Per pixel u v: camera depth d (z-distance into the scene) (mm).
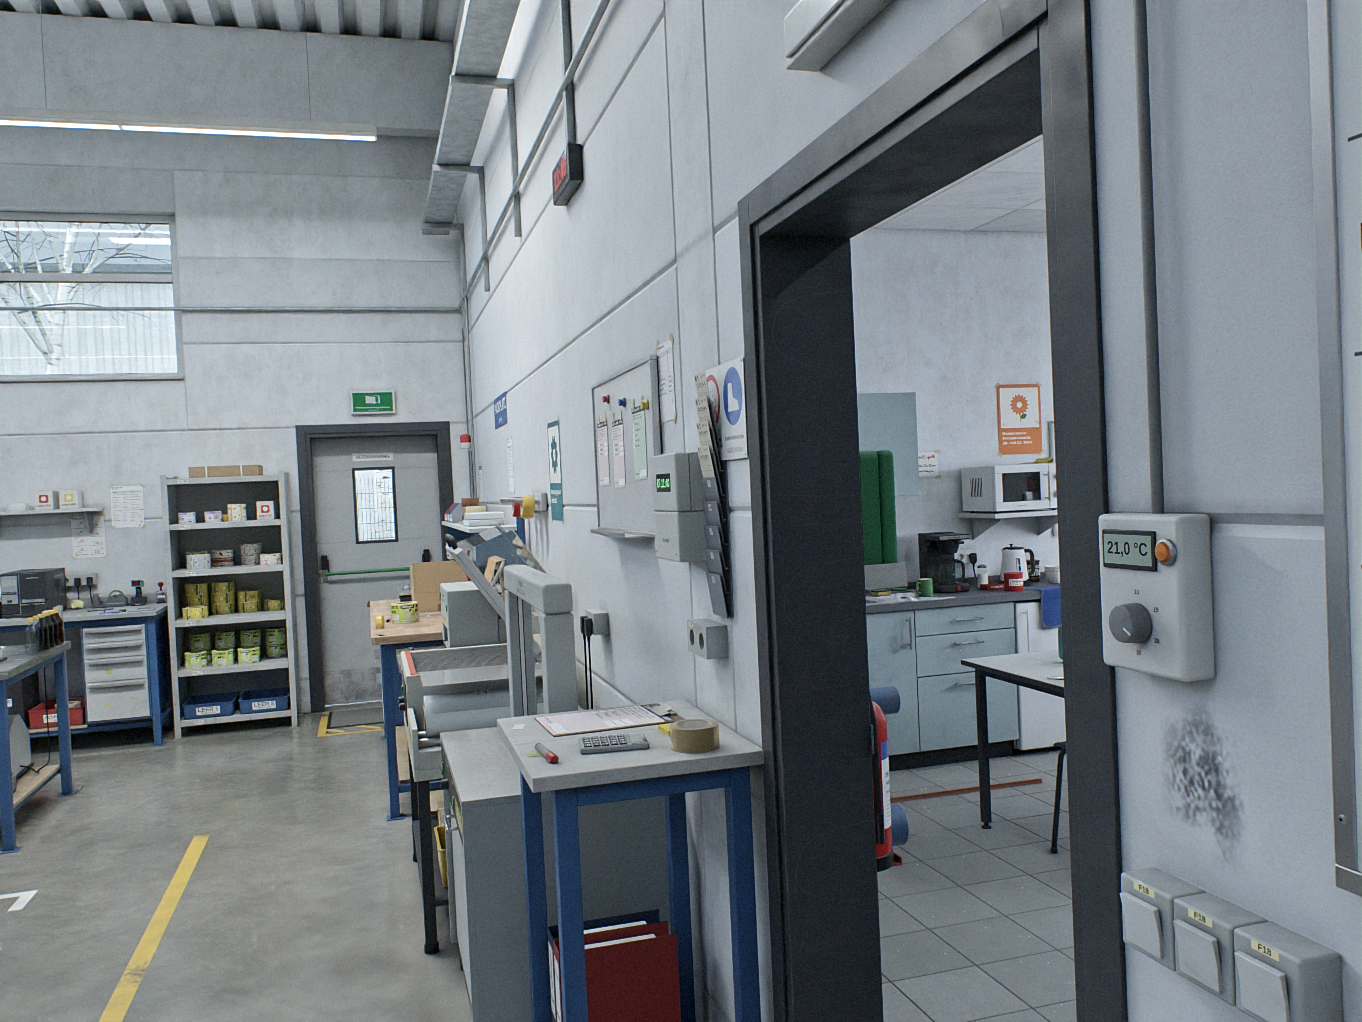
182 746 7084
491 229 6285
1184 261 1048
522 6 4799
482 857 2768
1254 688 992
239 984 3514
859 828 2221
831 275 2191
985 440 6417
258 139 7882
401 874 4474
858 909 2222
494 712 3833
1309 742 936
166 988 3510
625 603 3445
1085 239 1176
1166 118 1062
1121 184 1129
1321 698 922
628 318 3214
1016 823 4759
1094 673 1199
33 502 7496
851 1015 2219
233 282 7844
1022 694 5832
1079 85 1173
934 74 1460
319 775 6164
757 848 2341
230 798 5764
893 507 2363
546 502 4826
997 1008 3127
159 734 7143
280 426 7943
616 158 3256
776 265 2158
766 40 2054
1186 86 1034
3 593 6949
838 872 2208
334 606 8253
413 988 3427
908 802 5138
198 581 7778
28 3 7020
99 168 7594
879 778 2443
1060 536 1259
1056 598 5859
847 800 2212
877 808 2445
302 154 7968
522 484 5582
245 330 7869
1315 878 937
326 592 8236
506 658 4376
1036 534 6521
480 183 6490
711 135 2394
